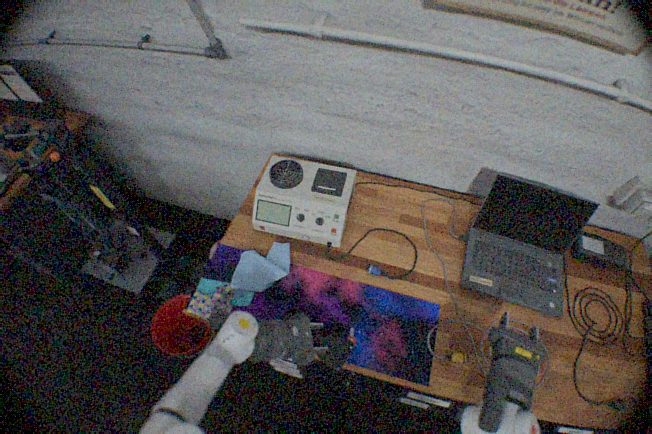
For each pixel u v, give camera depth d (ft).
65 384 4.967
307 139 4.208
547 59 2.119
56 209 4.772
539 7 1.663
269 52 3.006
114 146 5.900
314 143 4.218
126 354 5.330
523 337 2.078
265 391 5.054
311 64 3.021
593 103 2.360
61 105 5.265
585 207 2.932
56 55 3.928
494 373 1.902
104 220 5.840
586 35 1.725
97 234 5.742
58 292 5.952
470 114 2.993
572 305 3.053
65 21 3.192
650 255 3.968
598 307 3.027
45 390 4.868
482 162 3.599
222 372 1.841
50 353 5.256
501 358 2.006
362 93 3.232
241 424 4.765
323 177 3.372
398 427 4.742
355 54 2.804
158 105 4.431
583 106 2.430
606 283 3.176
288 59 3.035
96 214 5.619
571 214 3.025
